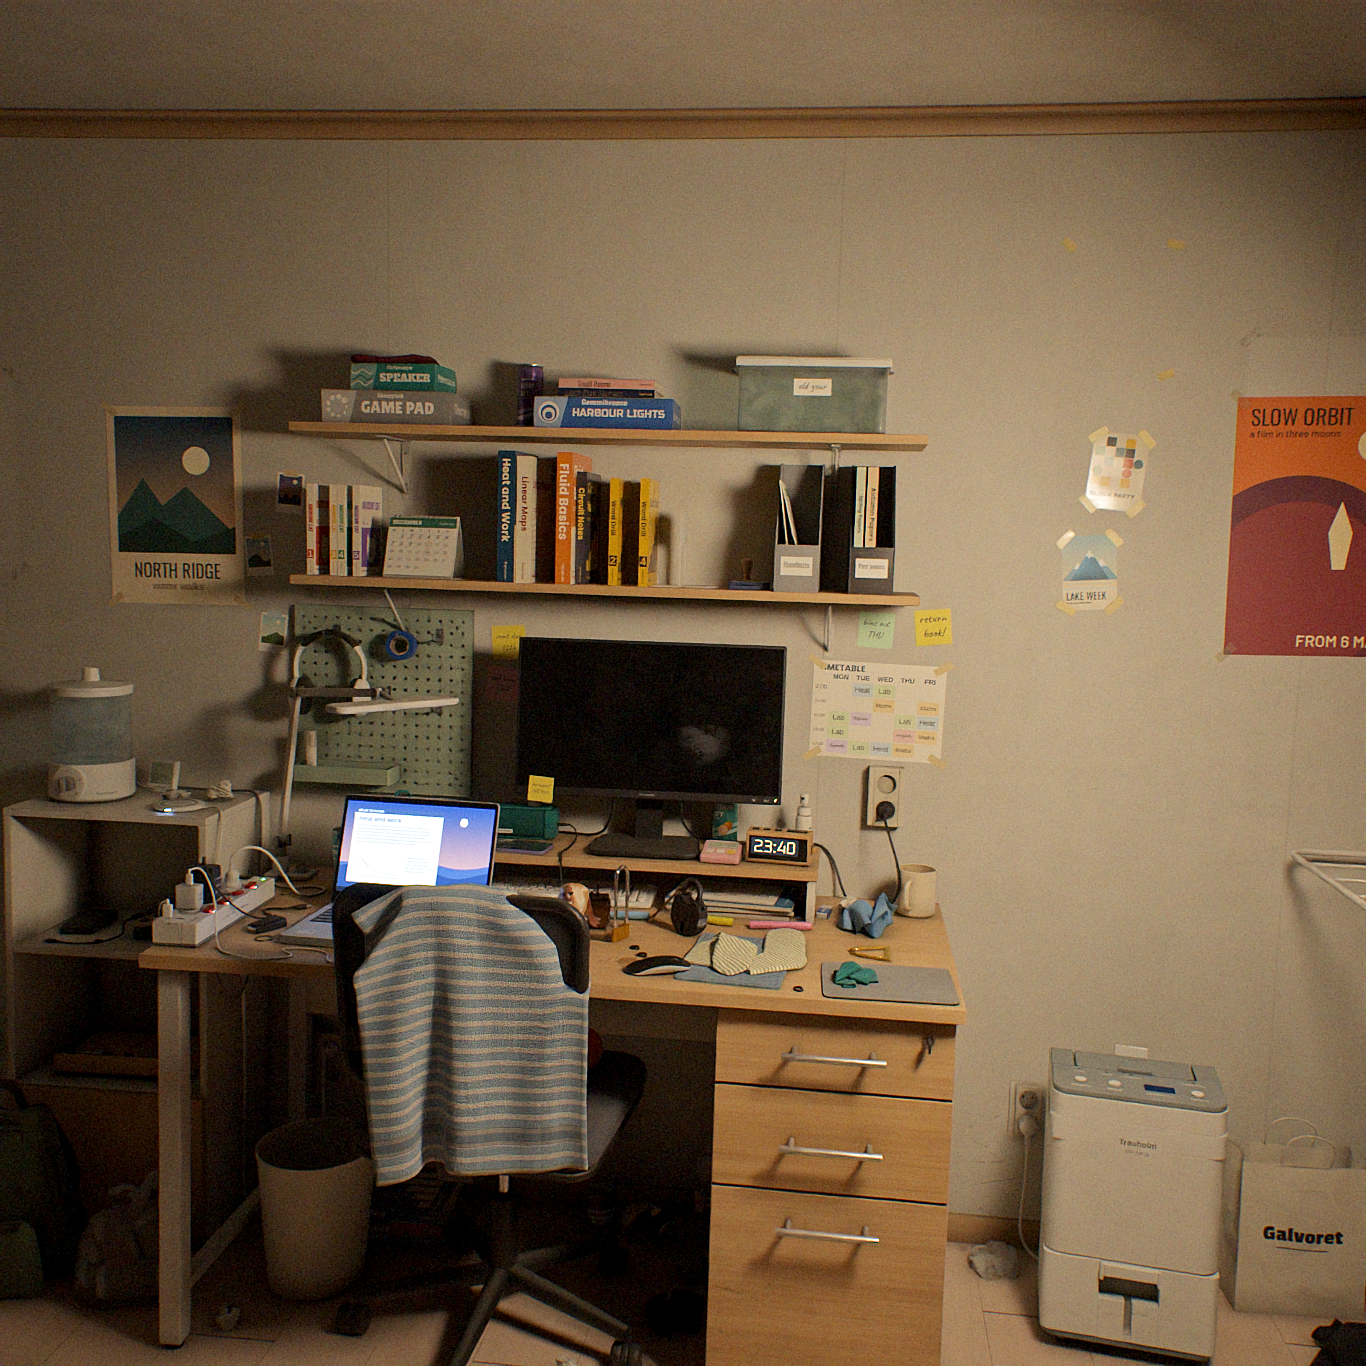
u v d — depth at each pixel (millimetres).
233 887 2581
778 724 2661
